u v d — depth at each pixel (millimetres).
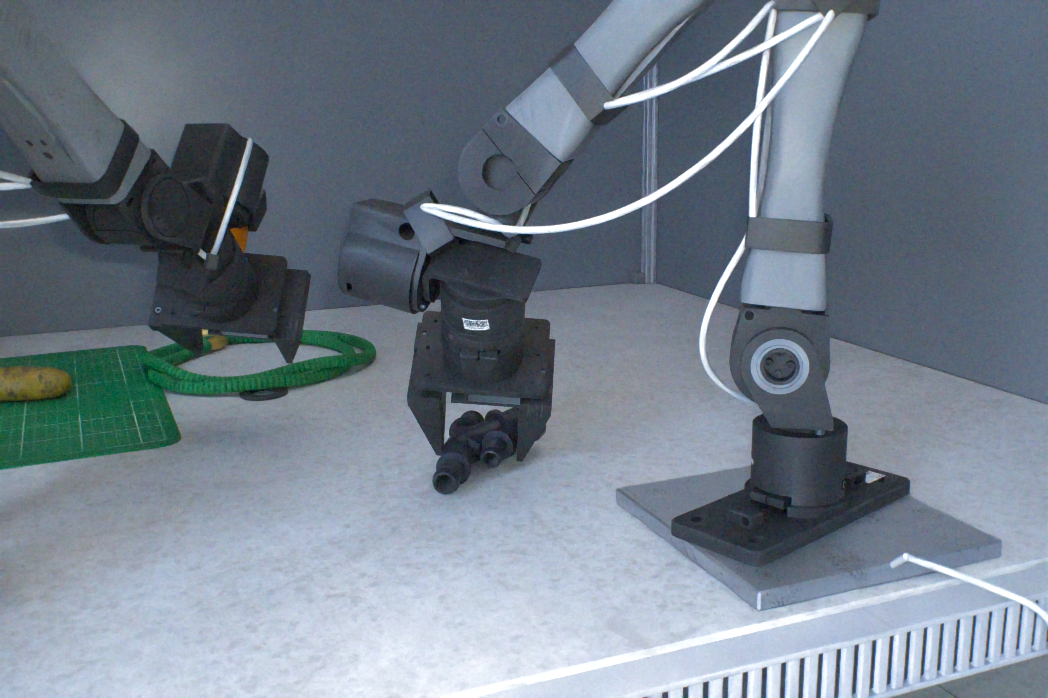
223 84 1445
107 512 782
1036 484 808
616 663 566
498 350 807
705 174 1566
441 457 820
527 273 718
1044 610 617
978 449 891
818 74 635
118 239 751
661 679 548
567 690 540
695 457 882
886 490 738
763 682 572
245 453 911
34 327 1418
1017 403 1023
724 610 616
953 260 1116
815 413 670
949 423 963
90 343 1356
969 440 915
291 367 1121
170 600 639
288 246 1524
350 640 588
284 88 1476
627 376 1148
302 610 624
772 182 656
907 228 1176
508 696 535
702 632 590
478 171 695
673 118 1638
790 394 671
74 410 1043
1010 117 1027
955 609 618
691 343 1301
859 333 1271
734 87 1472
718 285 674
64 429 981
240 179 809
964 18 1069
